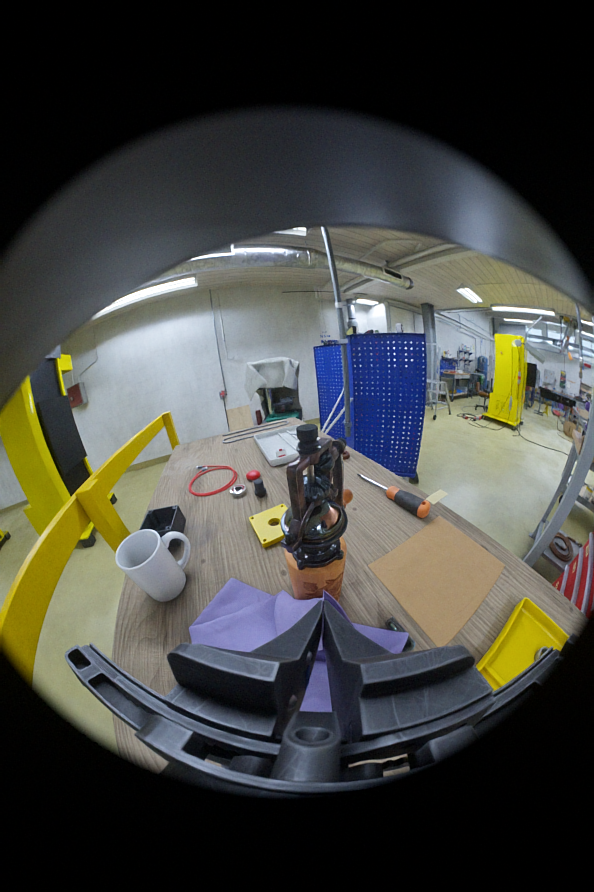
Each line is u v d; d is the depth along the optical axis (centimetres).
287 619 13.5
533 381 192.0
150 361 241.7
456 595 16.0
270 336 292.1
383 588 21.2
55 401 106.4
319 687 10.7
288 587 24.2
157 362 246.6
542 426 213.9
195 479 56.7
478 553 19.9
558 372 260.8
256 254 124.1
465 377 444.2
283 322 289.5
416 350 96.3
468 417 315.0
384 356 107.6
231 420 316.7
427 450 223.1
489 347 565.0
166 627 17.6
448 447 220.1
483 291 159.5
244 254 121.0
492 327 537.9
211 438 91.8
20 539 98.6
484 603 12.7
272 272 211.4
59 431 112.1
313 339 316.7
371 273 165.6
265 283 247.6
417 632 14.0
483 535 22.3
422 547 25.3
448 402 330.0
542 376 359.3
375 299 335.9
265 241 132.9
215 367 282.2
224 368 287.6
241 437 86.7
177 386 271.5
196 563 29.0
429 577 20.3
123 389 239.0
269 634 16.7
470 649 8.4
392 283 182.9
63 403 119.7
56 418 108.2
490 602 12.2
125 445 66.6
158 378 255.9
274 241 134.7
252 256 124.8
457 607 14.4
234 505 43.5
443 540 25.0
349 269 159.0
